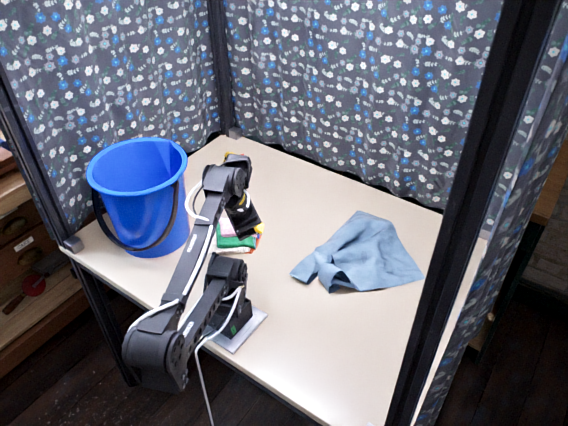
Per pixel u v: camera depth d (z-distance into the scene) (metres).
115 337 1.787
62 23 1.224
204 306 1.009
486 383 2.001
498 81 0.434
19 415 1.913
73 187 1.467
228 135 1.902
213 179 0.996
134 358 0.759
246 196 1.141
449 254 0.590
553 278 2.154
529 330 2.194
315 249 1.433
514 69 0.420
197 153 1.827
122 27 1.397
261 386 1.172
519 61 0.413
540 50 0.400
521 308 2.287
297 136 1.775
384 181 1.653
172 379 0.789
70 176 1.444
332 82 1.539
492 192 0.527
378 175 1.646
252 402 1.946
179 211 1.372
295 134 1.772
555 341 2.150
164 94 1.641
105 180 1.390
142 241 1.364
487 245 0.607
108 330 1.722
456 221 0.555
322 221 1.533
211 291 1.058
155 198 1.271
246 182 1.112
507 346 2.132
